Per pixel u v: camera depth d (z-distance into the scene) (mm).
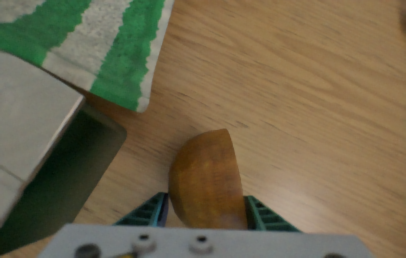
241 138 202
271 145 201
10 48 114
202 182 145
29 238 143
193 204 148
